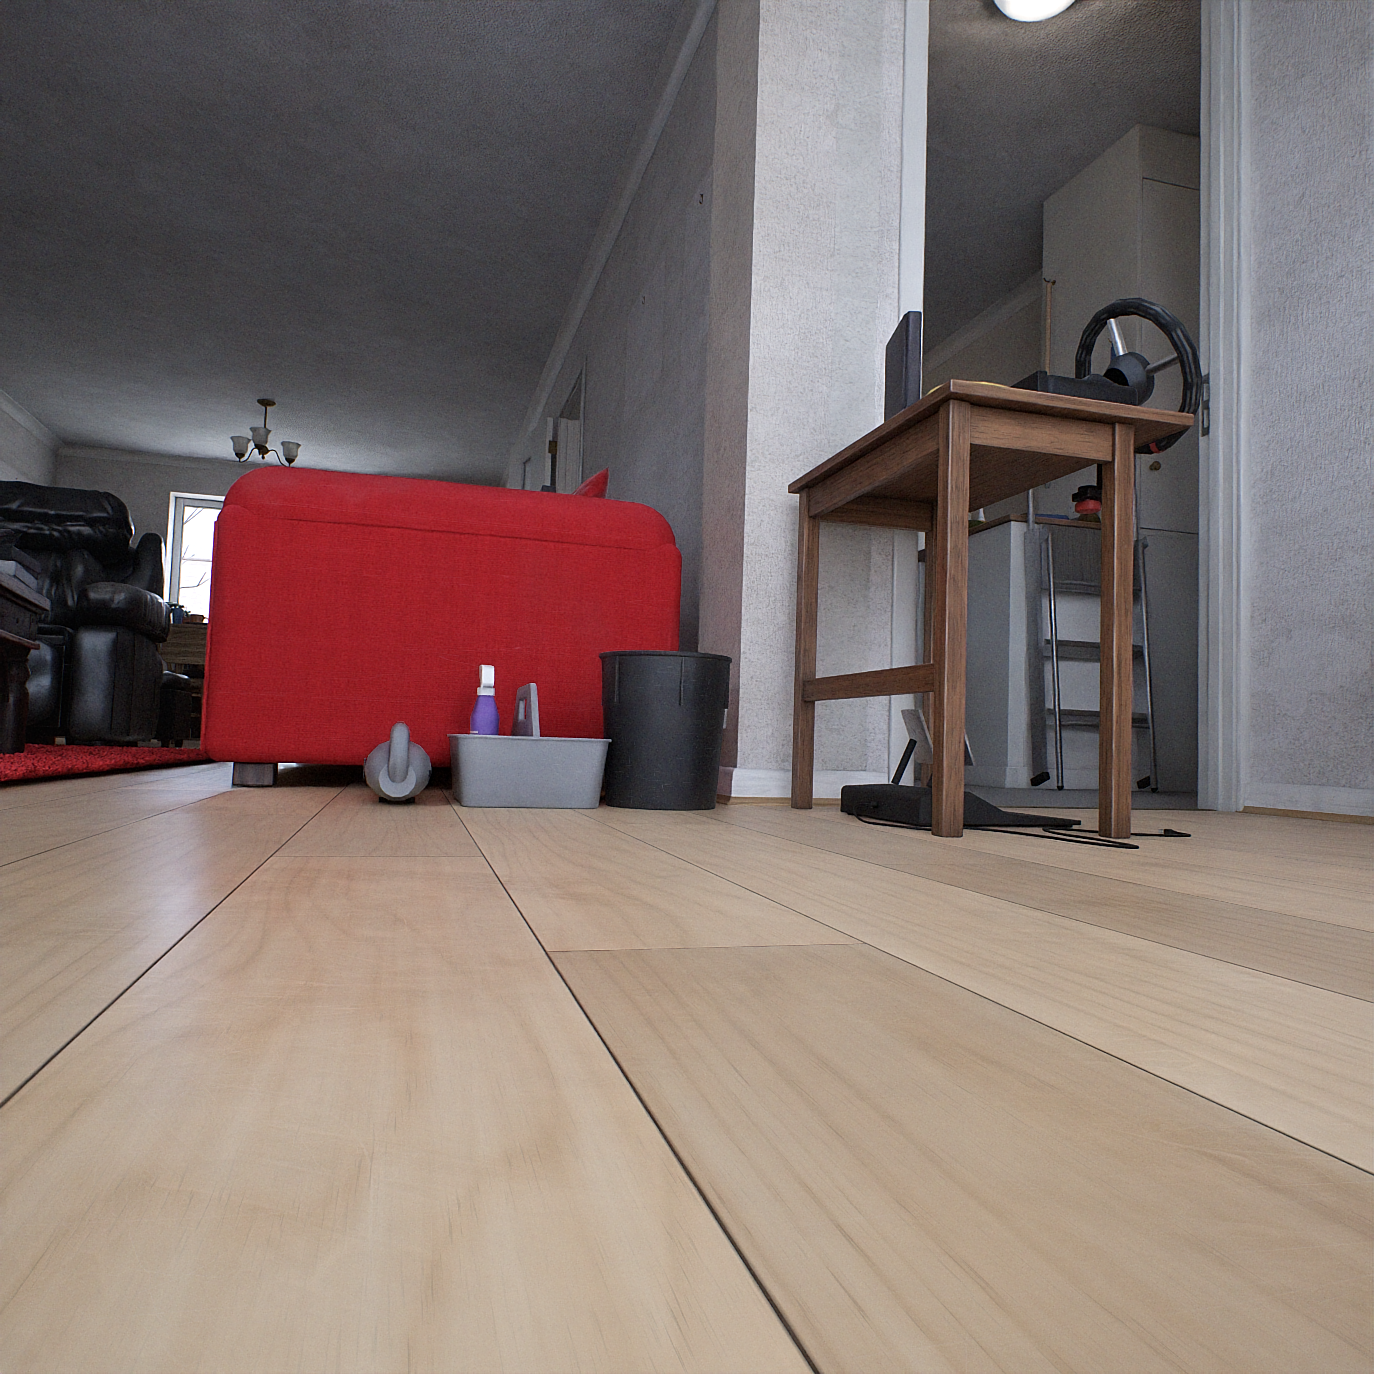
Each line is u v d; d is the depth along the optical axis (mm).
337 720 1950
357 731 1959
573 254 4723
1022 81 3403
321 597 1952
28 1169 260
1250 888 915
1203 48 2449
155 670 4348
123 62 3458
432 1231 234
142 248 4804
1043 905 771
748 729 1947
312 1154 275
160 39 3335
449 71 3448
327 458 8404
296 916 624
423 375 6383
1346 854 1291
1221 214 2358
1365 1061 393
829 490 1785
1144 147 3603
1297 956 601
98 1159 267
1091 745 3426
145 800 1536
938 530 1393
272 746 1916
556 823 1366
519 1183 261
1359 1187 276
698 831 1315
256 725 1909
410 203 4316
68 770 1988
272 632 1925
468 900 706
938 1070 365
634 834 1243
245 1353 186
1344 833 1681
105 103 3690
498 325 5567
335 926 596
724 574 2075
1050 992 490
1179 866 1082
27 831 1052
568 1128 299
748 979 496
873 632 2030
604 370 4558
